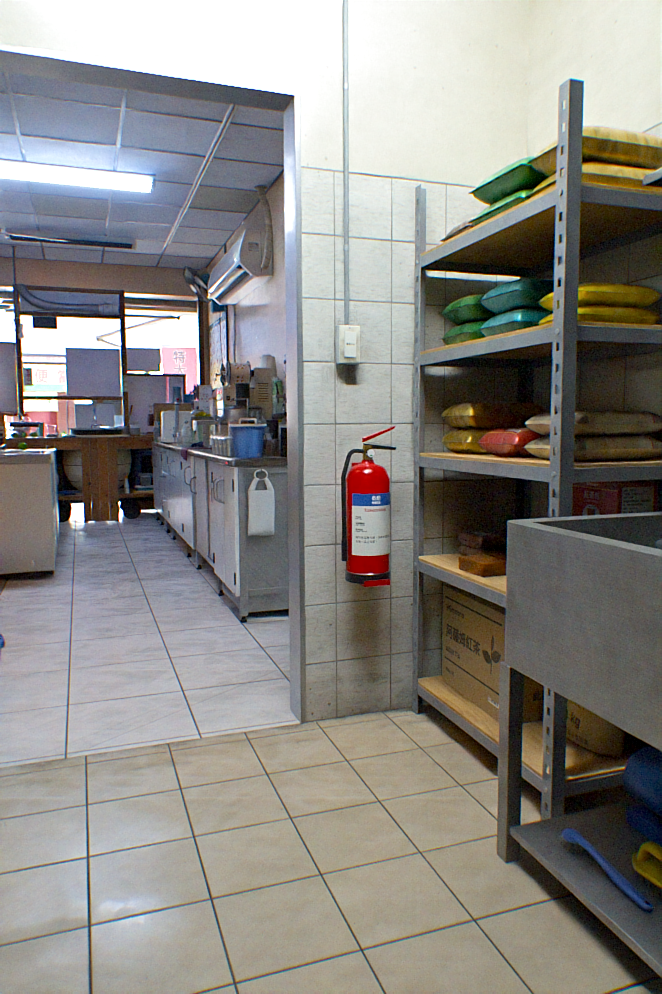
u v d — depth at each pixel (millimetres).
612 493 1923
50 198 6059
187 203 6201
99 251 7905
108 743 2312
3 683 2857
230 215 6571
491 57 2472
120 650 3269
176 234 7226
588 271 2268
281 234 5574
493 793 1987
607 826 1659
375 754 2224
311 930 1452
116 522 7601
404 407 2482
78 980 1324
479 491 2610
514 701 1635
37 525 4767
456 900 1541
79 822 1852
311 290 2335
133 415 8466
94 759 2201
